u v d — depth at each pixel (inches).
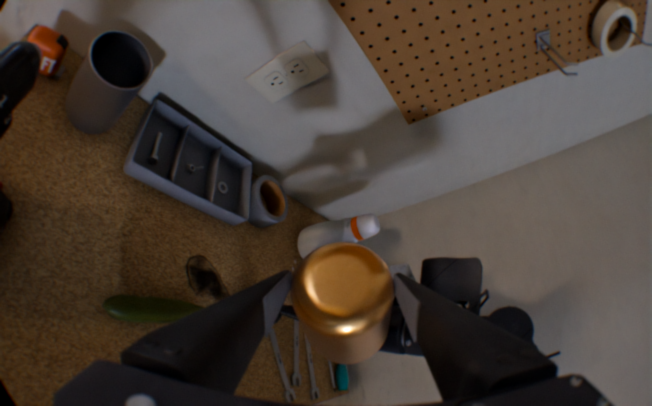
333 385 23.03
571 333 18.36
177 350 2.20
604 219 20.24
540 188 25.53
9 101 3.22
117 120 13.66
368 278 6.36
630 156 19.89
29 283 6.75
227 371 2.82
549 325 20.01
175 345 2.29
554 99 18.75
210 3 11.50
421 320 4.34
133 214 13.44
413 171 27.00
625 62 13.82
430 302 4.39
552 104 19.28
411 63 15.35
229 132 20.21
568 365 17.13
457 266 11.61
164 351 2.16
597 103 18.66
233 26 13.00
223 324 3.16
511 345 2.42
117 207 12.59
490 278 25.20
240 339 3.38
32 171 8.11
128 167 13.13
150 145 15.55
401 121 20.95
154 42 12.60
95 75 8.82
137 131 14.48
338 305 6.01
